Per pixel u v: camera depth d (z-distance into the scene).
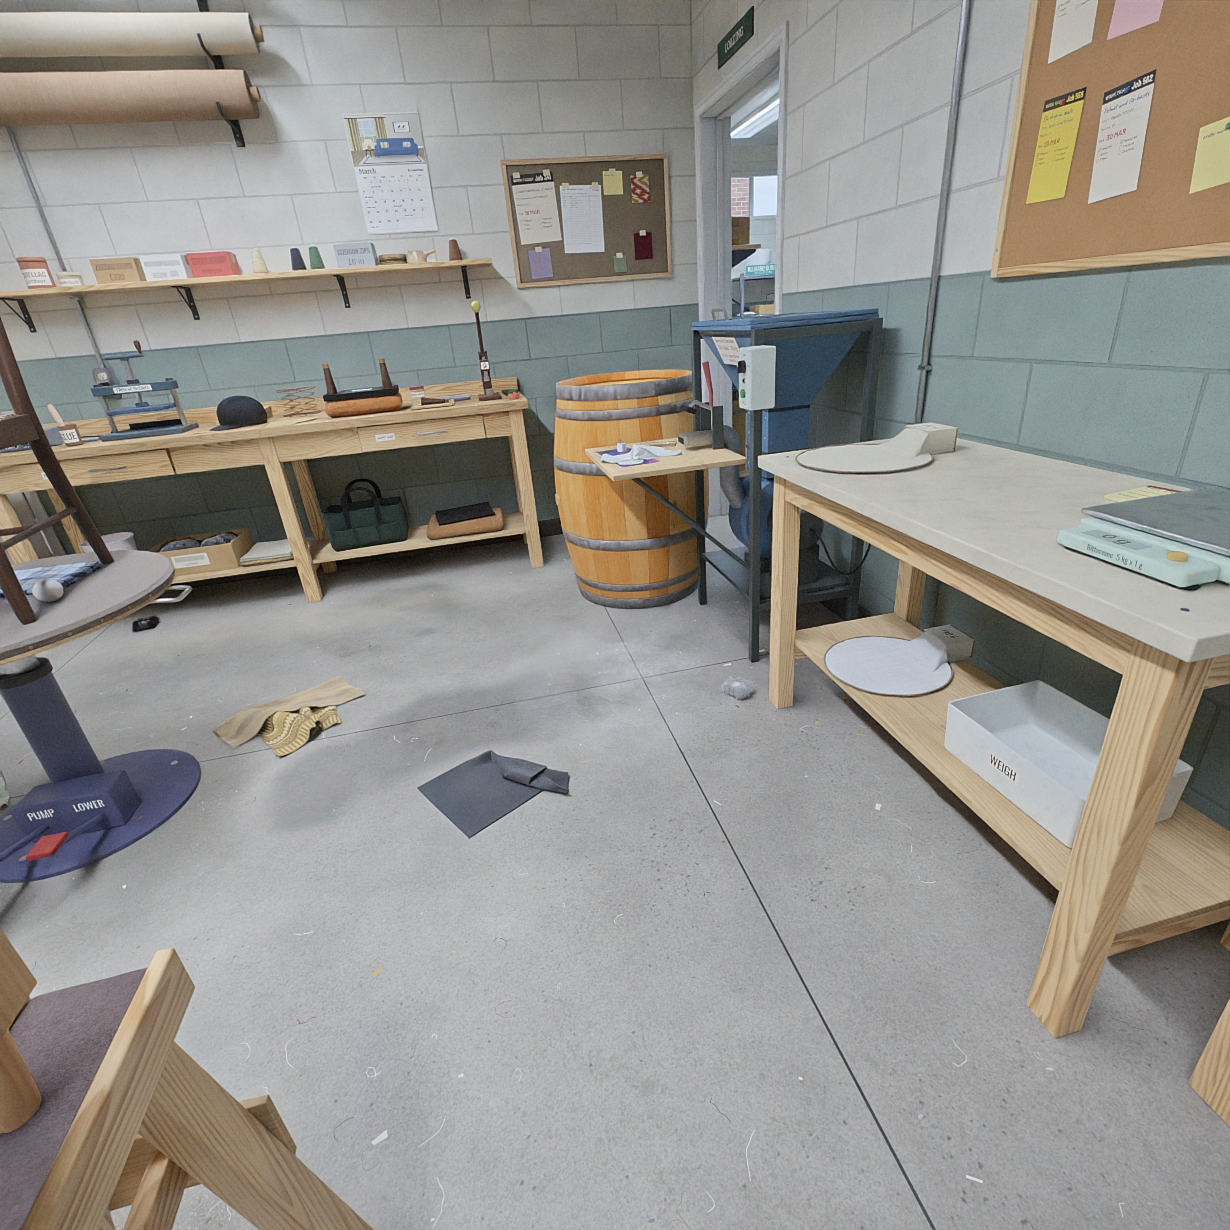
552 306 3.426
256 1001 1.279
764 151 8.116
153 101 2.616
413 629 2.831
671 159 3.281
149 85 2.589
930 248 1.804
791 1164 0.969
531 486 3.242
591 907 1.420
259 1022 1.238
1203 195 1.131
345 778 1.907
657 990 1.234
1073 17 1.299
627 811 1.686
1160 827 1.195
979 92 1.562
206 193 2.915
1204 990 1.153
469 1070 1.128
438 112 2.989
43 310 2.947
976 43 1.547
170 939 1.431
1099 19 1.251
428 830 1.680
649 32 3.051
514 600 3.039
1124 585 0.869
